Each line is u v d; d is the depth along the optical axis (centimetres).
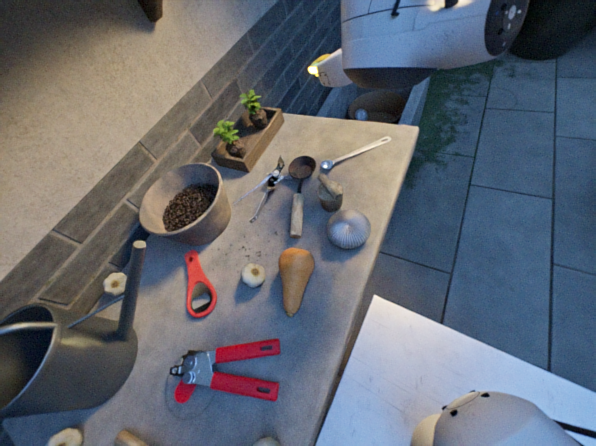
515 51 179.9
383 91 146.4
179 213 56.9
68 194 47.9
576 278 102.7
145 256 60.5
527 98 158.3
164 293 53.7
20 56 38.1
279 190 61.6
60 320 37.4
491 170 137.6
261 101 91.2
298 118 75.1
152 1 47.7
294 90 108.2
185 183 61.7
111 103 50.1
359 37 25.4
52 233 47.6
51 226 46.9
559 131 140.5
